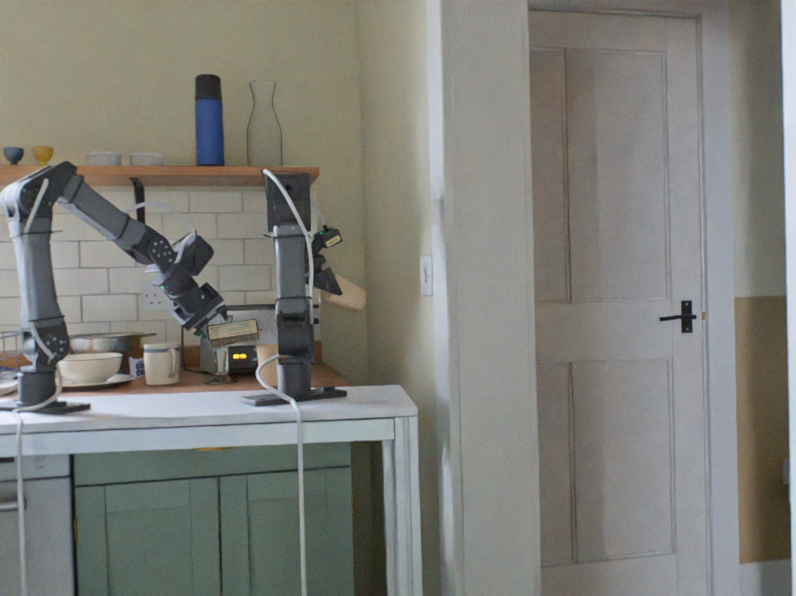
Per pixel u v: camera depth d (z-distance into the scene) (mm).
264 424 1319
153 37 2294
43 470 1684
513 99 1506
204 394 1570
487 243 1498
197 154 2190
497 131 1500
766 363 2735
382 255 2166
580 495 2594
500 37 1499
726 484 2687
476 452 1498
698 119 2671
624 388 2637
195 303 1646
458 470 1499
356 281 2428
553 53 2570
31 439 1284
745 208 2711
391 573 1603
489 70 1495
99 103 2264
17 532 1678
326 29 2400
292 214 1569
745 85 2706
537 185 2564
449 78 1487
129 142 2283
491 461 1505
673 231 2654
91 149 2261
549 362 2566
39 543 1687
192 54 2317
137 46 2284
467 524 1496
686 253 2666
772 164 2732
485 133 1495
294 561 1807
